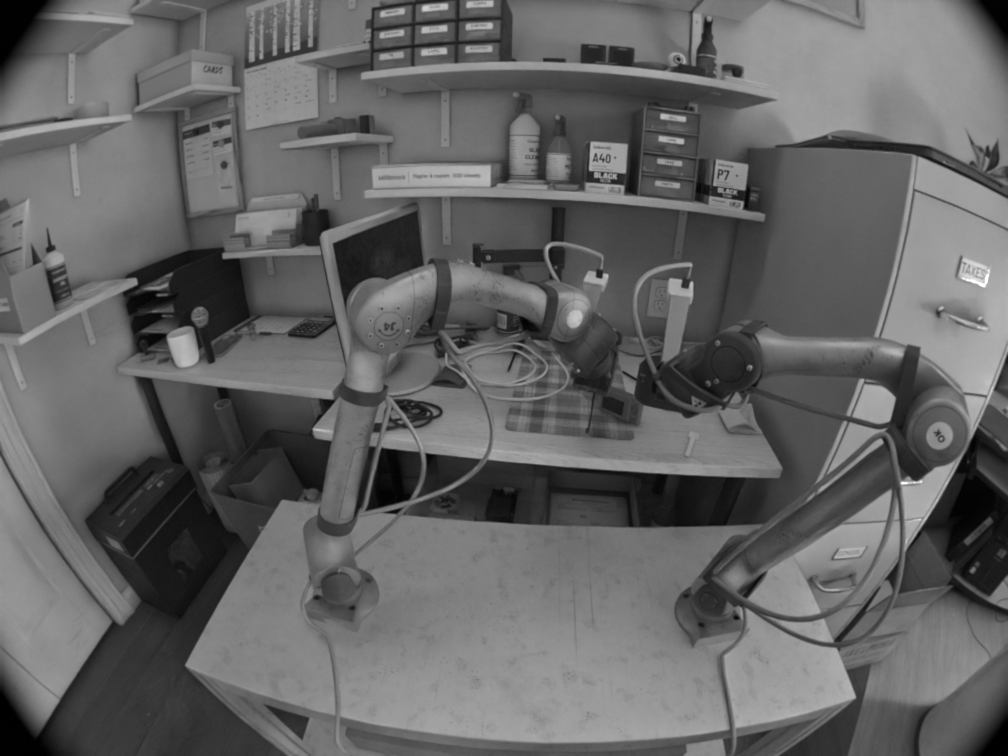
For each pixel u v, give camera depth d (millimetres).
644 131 838
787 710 419
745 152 1007
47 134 526
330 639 523
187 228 1290
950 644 876
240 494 1316
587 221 1162
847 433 603
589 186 893
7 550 603
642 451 786
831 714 430
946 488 1213
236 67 1019
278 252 1150
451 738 432
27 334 565
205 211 1246
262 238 1187
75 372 883
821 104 897
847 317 595
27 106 519
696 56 856
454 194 926
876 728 730
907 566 929
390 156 1135
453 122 1075
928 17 647
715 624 540
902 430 307
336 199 1203
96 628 874
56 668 660
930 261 455
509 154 1037
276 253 1152
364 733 690
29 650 583
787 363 391
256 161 1167
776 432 829
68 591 797
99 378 978
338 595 508
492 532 743
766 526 418
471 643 550
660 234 1150
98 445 975
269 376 1008
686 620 561
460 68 793
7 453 630
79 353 894
